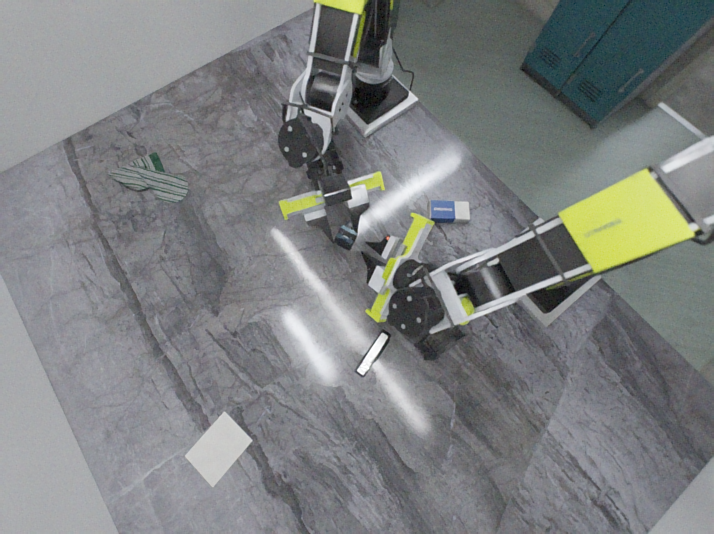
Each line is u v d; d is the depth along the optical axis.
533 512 0.556
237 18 0.817
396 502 0.560
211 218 0.723
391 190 0.745
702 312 1.535
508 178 1.754
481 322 0.654
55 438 0.555
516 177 1.756
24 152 0.755
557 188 1.736
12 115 0.686
